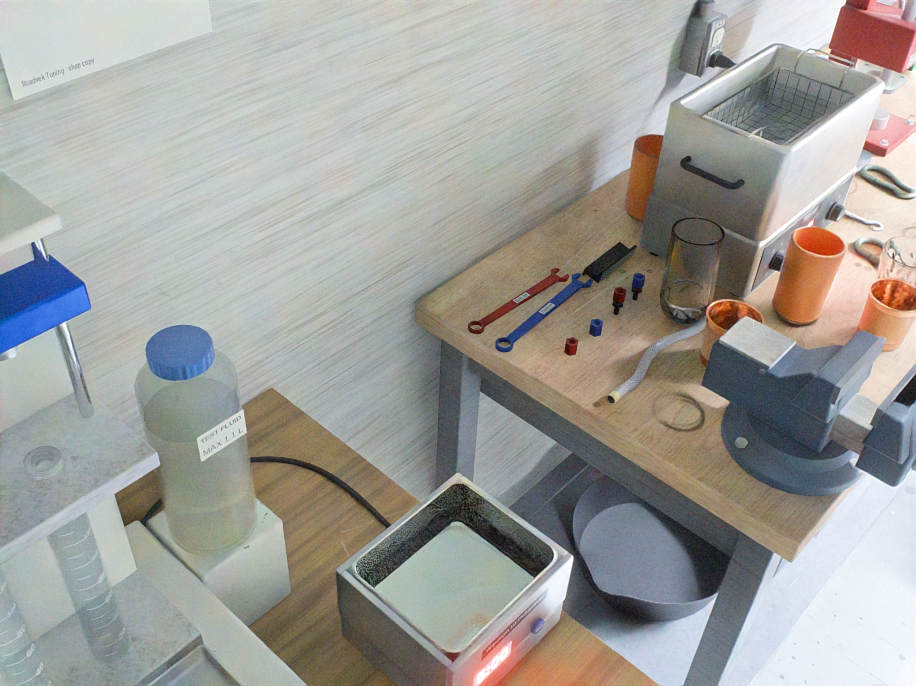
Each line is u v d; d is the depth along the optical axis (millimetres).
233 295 1186
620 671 1020
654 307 1487
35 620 845
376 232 1339
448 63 1280
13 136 873
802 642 2081
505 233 1599
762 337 1250
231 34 998
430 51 1242
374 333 1453
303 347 1340
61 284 625
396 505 1177
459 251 1520
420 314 1478
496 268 1546
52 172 920
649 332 1442
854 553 2265
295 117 1121
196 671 857
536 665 1022
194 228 1087
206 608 909
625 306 1486
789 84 1608
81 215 967
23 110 868
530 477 2195
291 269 1243
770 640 1854
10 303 608
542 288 1503
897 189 1757
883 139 1864
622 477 1459
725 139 1376
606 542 2009
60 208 945
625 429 1288
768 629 1872
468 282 1516
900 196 1750
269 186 1143
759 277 1485
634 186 1619
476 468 1955
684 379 1367
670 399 1335
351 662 1016
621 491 2071
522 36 1374
